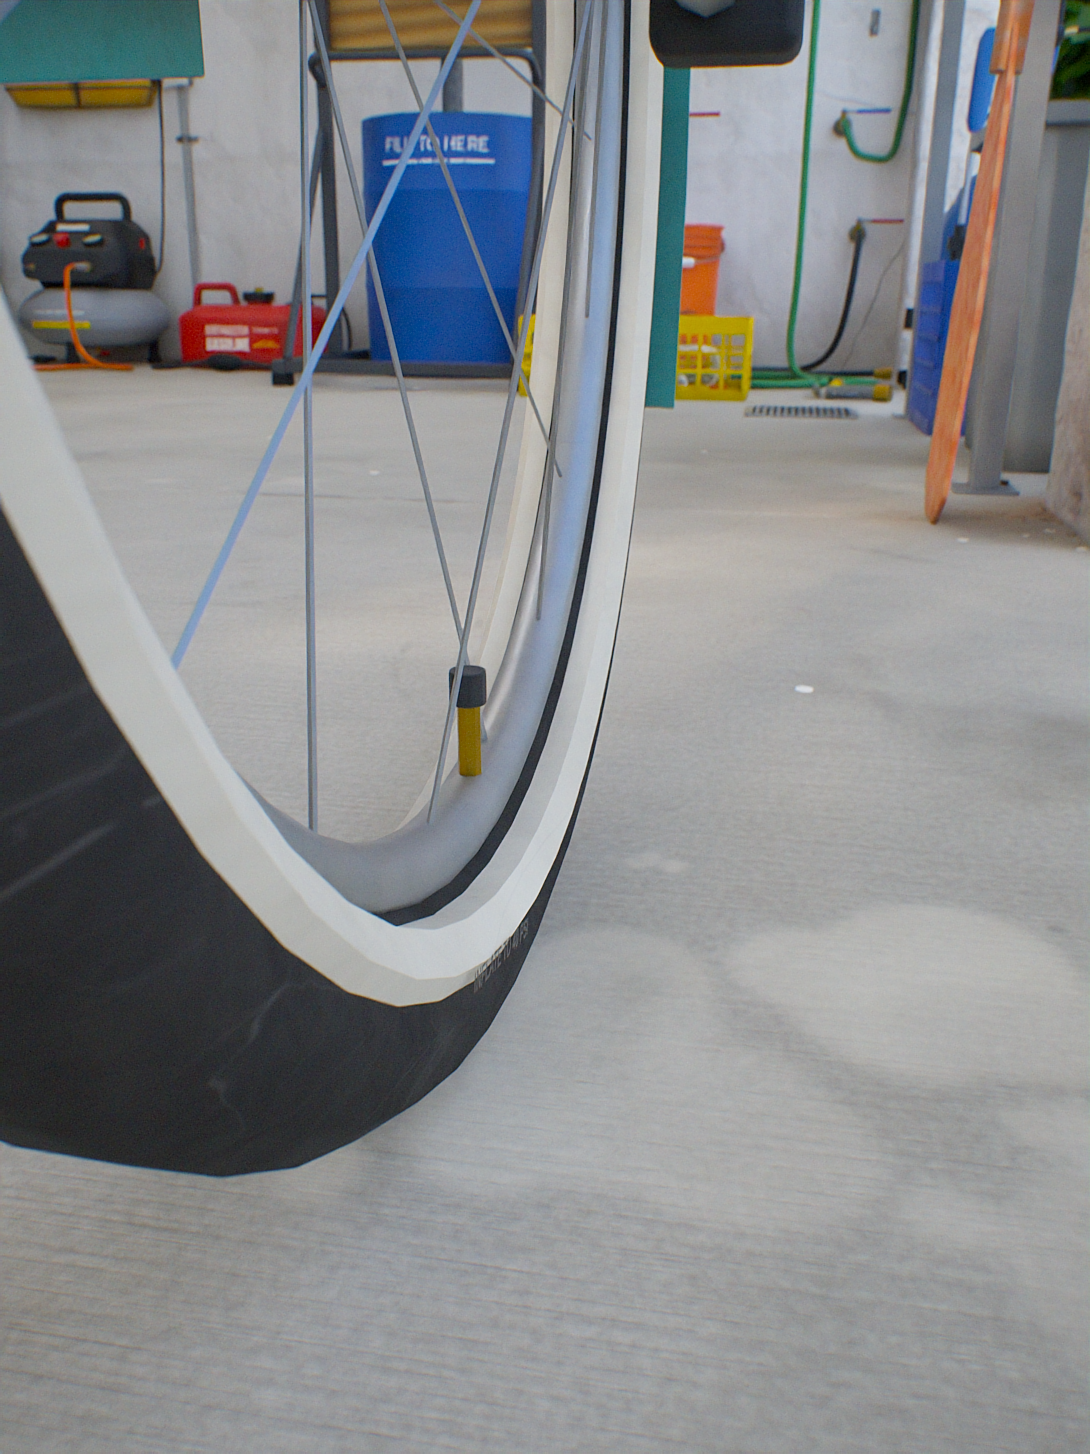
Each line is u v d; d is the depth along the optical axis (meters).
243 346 3.363
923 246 2.179
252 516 1.244
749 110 3.326
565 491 0.548
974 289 1.129
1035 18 1.280
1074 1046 0.380
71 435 1.899
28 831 0.122
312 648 0.284
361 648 0.793
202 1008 0.162
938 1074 0.366
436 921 0.303
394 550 1.089
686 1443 0.248
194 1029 0.162
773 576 1.003
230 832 0.161
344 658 0.771
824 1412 0.255
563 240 0.605
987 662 0.775
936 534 1.182
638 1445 0.248
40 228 3.776
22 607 0.114
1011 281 1.360
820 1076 0.365
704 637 0.825
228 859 0.163
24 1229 0.303
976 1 3.011
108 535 1.143
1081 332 1.240
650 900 0.469
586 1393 0.259
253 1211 0.310
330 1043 0.207
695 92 3.336
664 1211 0.311
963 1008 0.400
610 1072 0.366
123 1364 0.265
